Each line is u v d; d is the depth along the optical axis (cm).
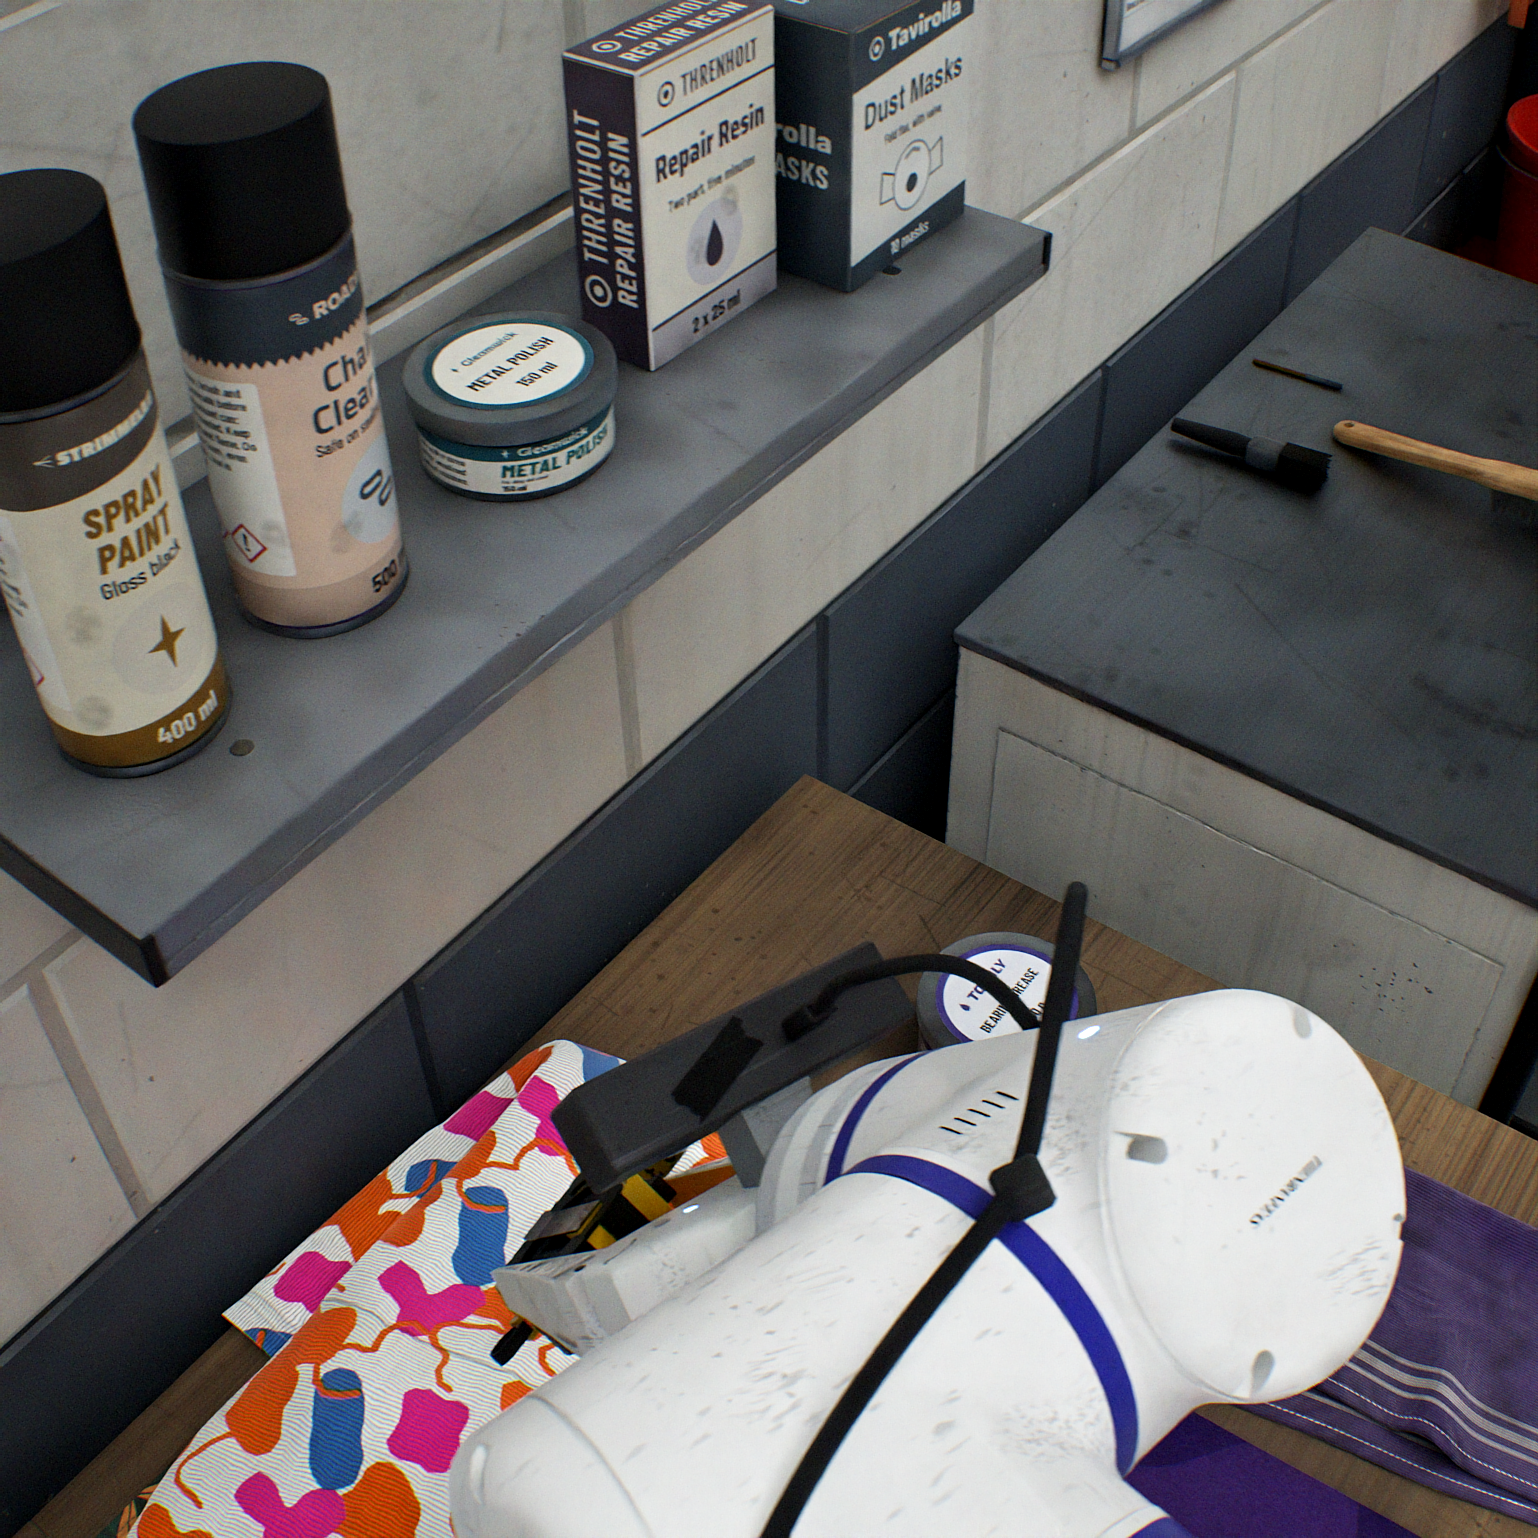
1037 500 151.0
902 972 55.9
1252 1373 41.6
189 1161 93.4
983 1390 37.9
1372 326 161.9
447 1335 94.4
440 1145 107.4
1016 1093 44.5
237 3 66.5
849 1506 35.1
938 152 86.5
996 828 140.5
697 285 80.2
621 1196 72.2
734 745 125.0
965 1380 37.9
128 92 64.2
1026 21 117.1
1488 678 127.2
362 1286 96.5
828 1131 52.0
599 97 72.6
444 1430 89.4
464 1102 114.4
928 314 83.9
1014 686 131.0
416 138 77.6
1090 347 147.2
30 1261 85.5
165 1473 91.8
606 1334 60.2
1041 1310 39.4
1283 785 120.2
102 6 61.5
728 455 75.7
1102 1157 41.2
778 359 81.0
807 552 122.3
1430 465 142.9
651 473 74.8
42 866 59.1
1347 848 120.4
